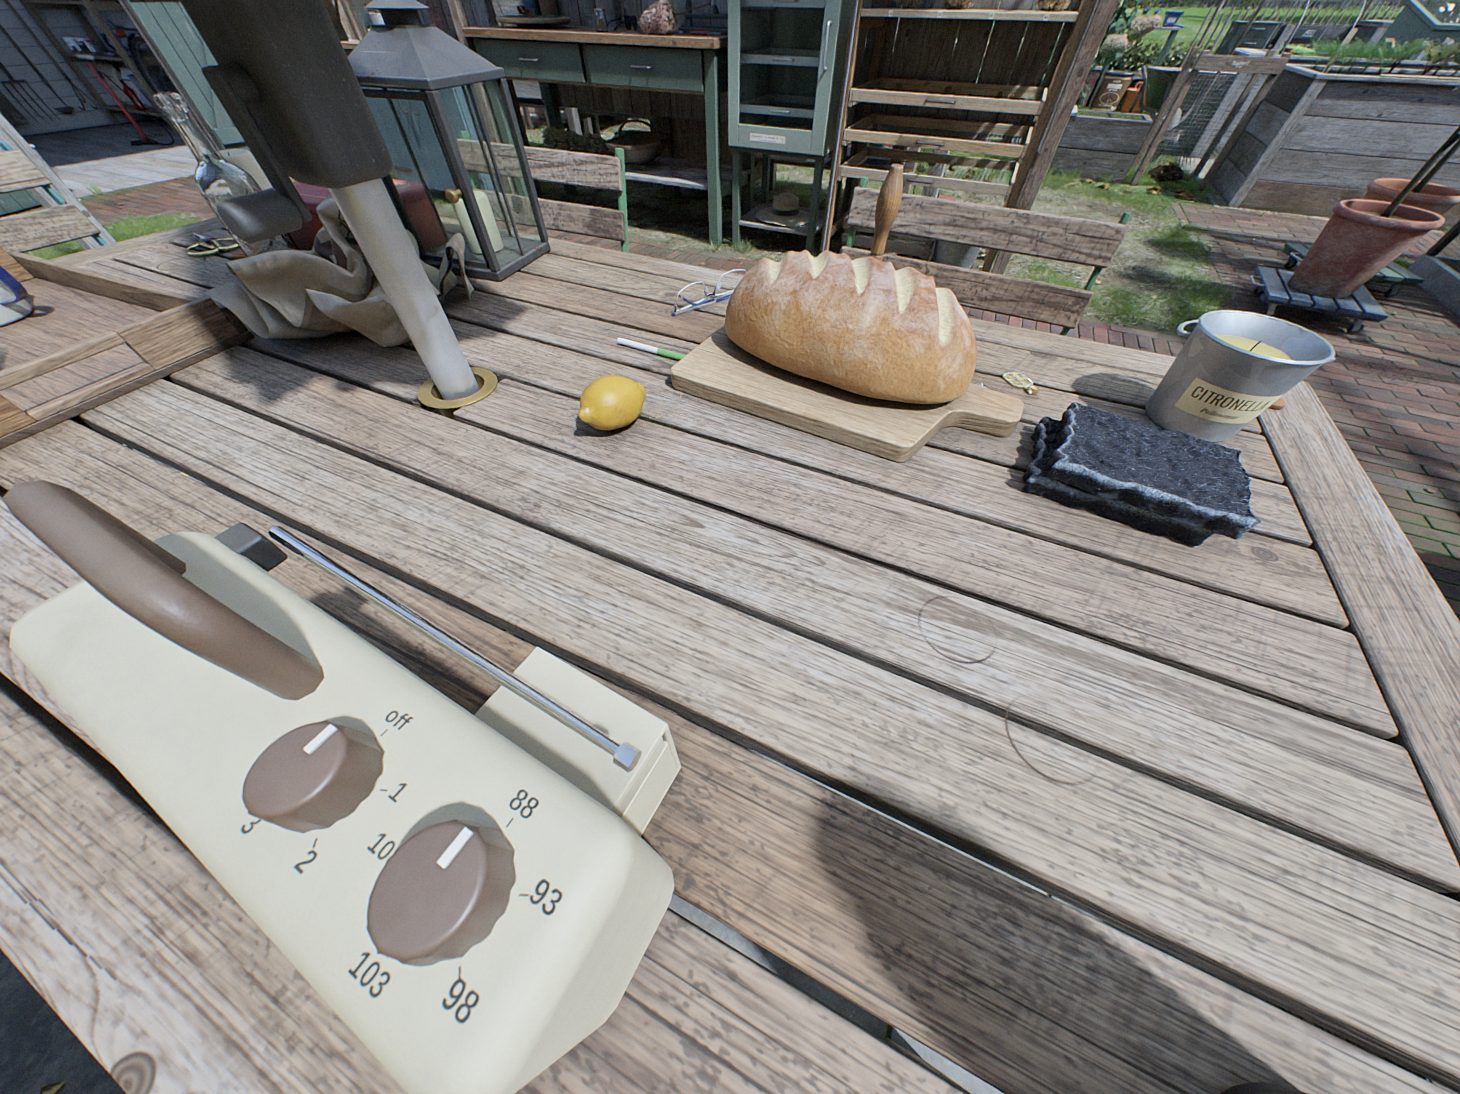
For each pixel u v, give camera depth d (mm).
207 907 212
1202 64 3348
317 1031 187
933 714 273
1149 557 351
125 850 226
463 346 549
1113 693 282
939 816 239
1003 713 281
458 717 140
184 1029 187
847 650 306
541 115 5122
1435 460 1595
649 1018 191
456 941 94
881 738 263
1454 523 1401
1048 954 205
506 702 204
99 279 580
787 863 225
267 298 513
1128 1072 182
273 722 134
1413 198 2204
